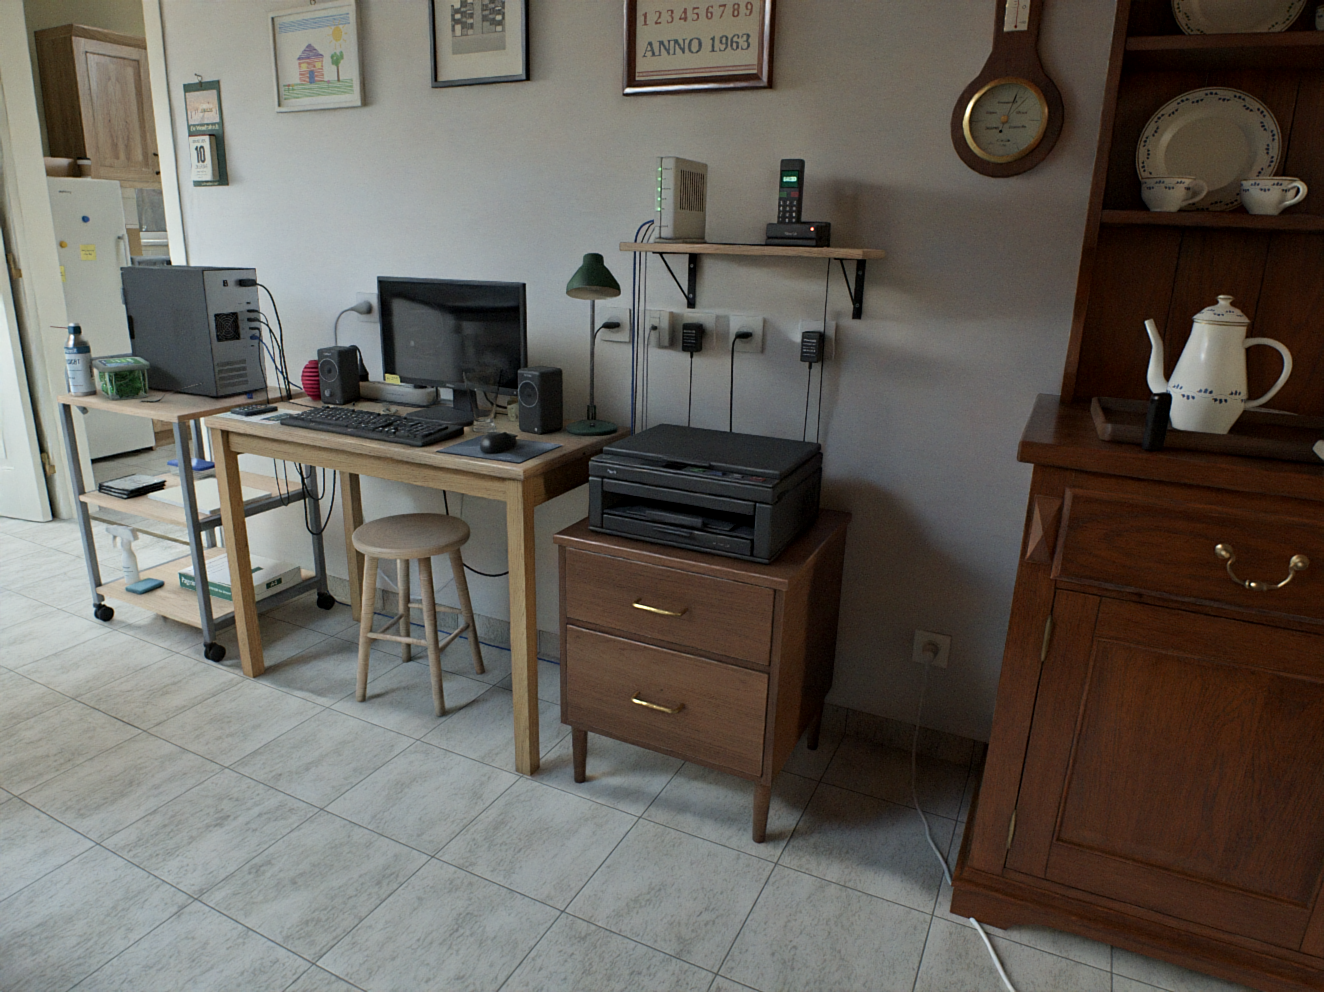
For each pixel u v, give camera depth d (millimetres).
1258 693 1246
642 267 2065
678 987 1386
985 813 1490
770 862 1679
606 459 1690
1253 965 1334
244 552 2230
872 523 1969
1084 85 1566
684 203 1808
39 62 4317
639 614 1686
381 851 1679
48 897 1519
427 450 1834
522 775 1935
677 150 1952
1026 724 1418
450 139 2216
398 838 1718
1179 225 1368
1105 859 1414
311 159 2443
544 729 2120
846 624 2062
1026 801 1451
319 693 2254
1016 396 1761
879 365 1871
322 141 2409
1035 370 1732
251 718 2126
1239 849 1312
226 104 2540
